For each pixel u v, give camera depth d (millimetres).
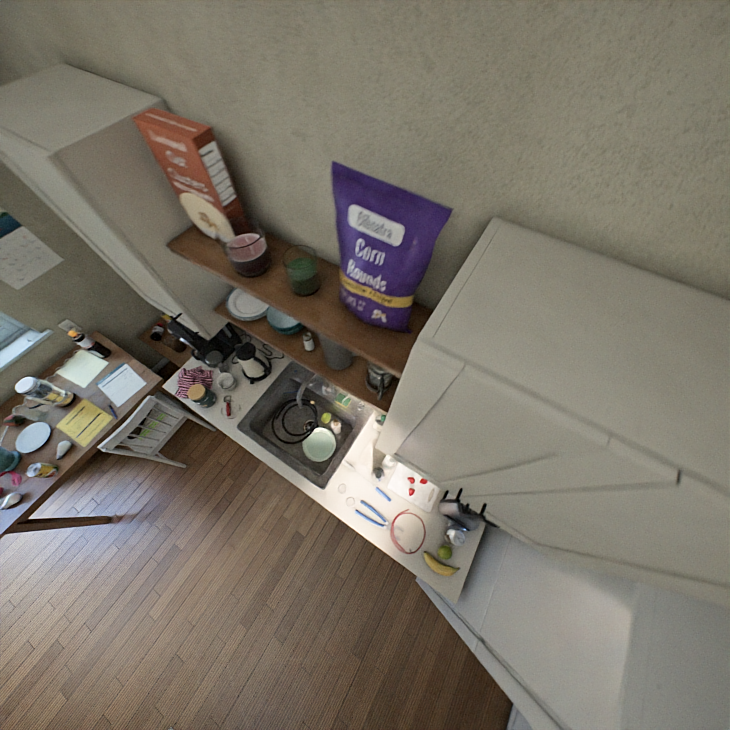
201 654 1796
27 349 1756
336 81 452
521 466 458
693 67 272
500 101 365
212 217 773
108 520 2120
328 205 661
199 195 722
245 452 2368
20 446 1649
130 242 778
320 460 1623
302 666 1767
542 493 495
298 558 2026
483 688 1717
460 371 345
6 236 1475
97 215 689
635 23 271
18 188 1431
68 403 1757
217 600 1920
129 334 2300
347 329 710
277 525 2121
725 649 566
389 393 973
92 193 660
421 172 488
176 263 920
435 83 387
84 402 1783
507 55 332
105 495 2224
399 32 367
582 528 539
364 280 567
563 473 399
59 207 871
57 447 1657
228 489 2238
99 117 644
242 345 1525
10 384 1794
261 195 765
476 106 382
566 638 700
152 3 519
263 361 1509
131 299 2177
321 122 517
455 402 429
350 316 728
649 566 503
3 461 1534
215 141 622
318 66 449
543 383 334
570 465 372
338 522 2128
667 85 288
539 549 828
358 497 1379
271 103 542
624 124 323
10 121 638
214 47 519
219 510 2170
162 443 2003
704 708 529
